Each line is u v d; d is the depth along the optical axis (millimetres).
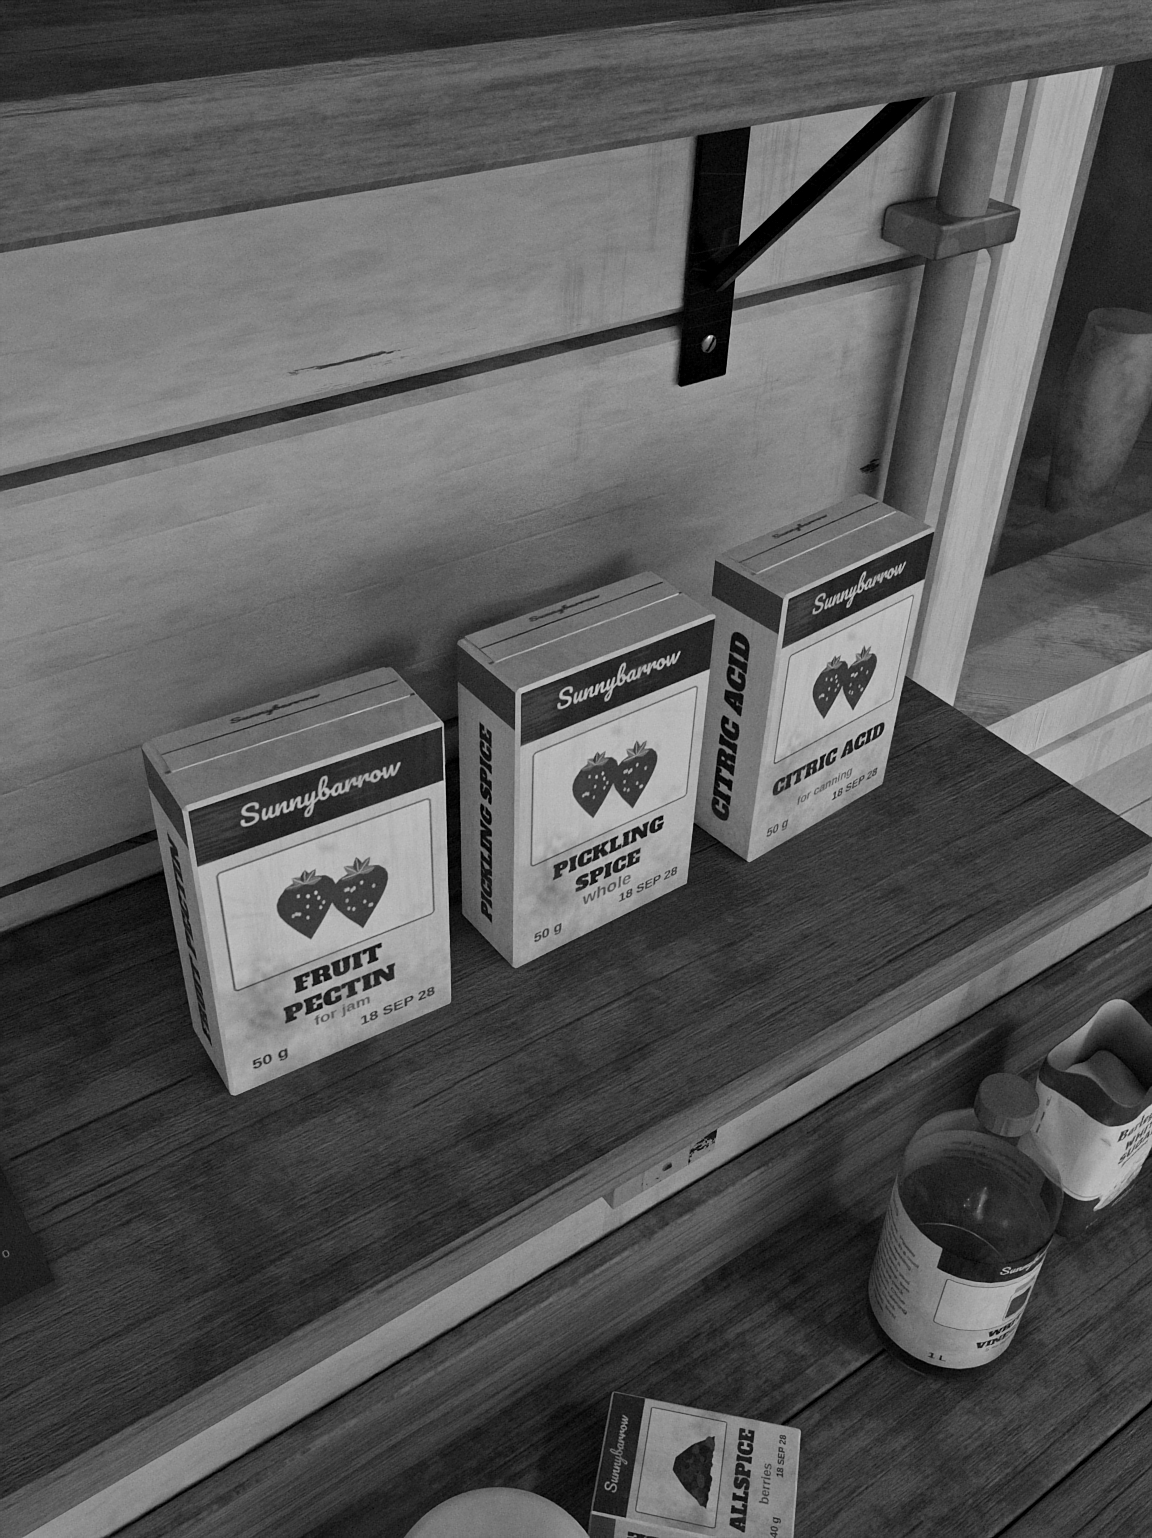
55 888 529
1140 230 2618
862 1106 1003
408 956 475
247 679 529
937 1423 919
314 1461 813
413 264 480
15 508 444
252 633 520
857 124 562
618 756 487
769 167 547
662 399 577
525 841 481
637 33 253
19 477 450
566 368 540
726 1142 952
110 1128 456
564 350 543
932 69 296
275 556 508
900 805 595
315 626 535
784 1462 860
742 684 525
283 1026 461
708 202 534
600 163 503
